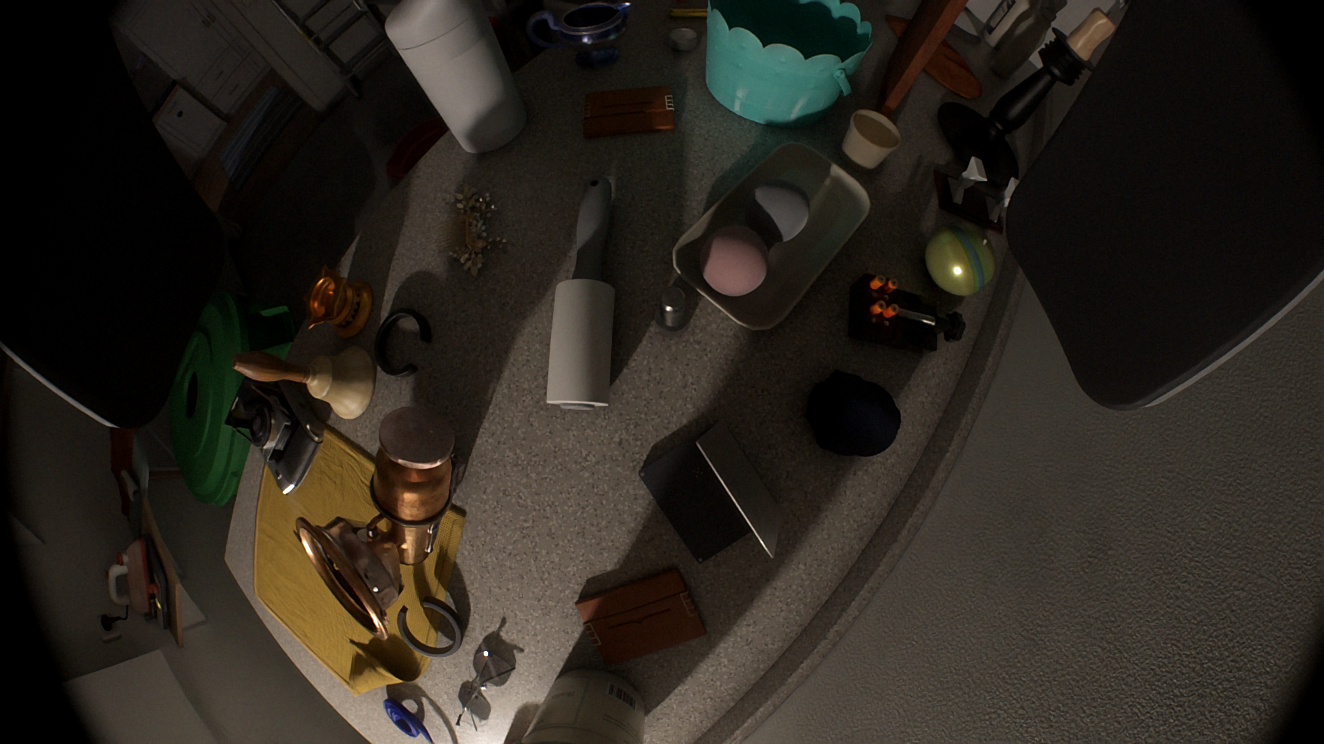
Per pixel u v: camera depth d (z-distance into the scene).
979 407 0.313
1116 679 0.067
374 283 0.341
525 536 0.323
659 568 0.325
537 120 0.370
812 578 0.329
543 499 0.327
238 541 0.290
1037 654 0.121
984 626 0.170
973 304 0.367
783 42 0.375
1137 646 0.067
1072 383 0.209
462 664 0.302
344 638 0.292
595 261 0.318
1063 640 0.112
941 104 0.393
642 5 0.403
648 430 0.338
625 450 0.335
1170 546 0.077
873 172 0.379
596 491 0.330
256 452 0.309
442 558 0.314
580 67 0.382
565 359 0.290
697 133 0.374
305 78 1.011
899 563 0.294
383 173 1.299
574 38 0.321
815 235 0.360
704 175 0.367
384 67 1.387
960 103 0.410
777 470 0.339
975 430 0.307
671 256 0.356
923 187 0.381
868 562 0.312
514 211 0.355
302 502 0.308
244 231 1.240
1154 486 0.104
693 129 0.374
